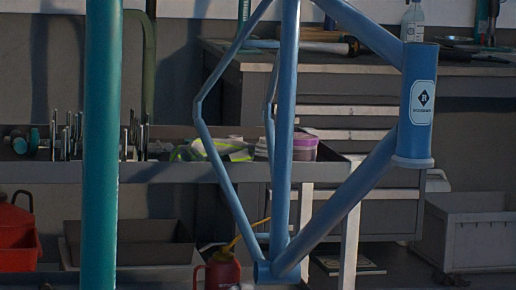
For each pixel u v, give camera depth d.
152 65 3.595
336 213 1.457
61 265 3.850
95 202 1.660
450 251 3.903
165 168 2.022
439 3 4.235
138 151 2.063
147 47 3.567
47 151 2.190
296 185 3.579
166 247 3.588
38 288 2.293
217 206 4.238
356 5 4.159
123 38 4.033
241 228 1.840
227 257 2.293
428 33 4.307
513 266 3.990
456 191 4.462
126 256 3.566
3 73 3.957
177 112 4.132
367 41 1.326
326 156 2.248
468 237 3.921
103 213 1.665
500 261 3.976
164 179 2.025
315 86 3.496
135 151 2.143
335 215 1.463
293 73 1.707
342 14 1.422
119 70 1.643
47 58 3.983
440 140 4.403
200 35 4.098
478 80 3.623
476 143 4.443
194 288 2.286
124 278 2.415
